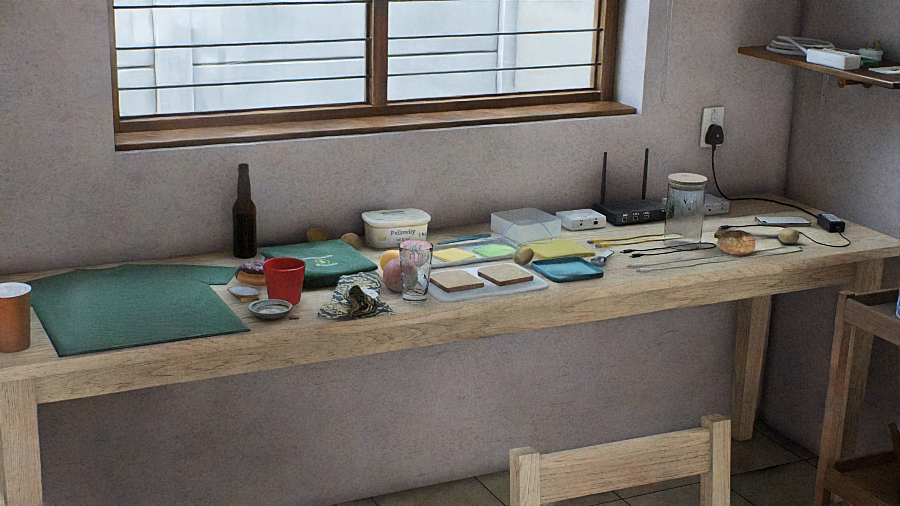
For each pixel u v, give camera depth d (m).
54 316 2.859
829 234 3.651
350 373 3.624
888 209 3.724
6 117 3.038
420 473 3.819
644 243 3.520
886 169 3.714
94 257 3.220
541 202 3.738
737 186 4.031
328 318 2.906
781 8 3.913
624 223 3.676
